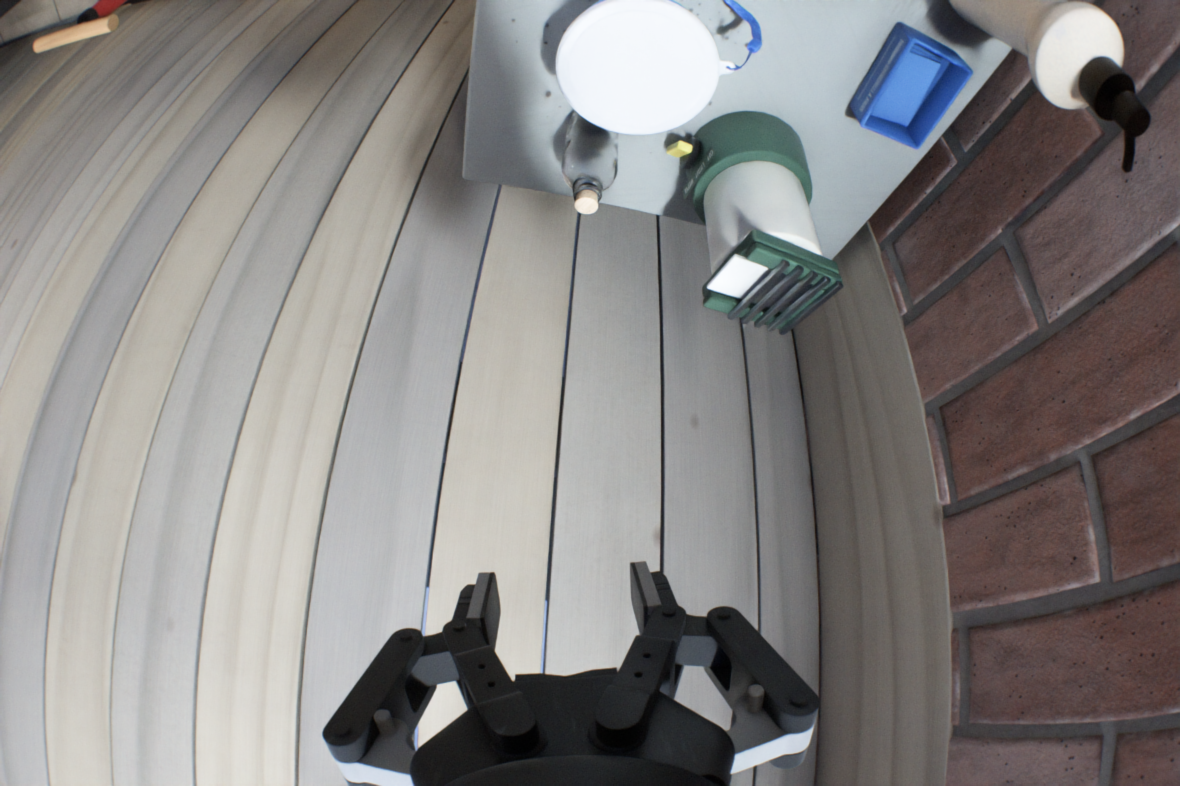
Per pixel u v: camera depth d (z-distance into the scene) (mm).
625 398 493
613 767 75
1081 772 131
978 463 293
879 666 340
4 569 237
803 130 350
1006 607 241
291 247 476
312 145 545
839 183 394
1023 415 259
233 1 693
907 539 350
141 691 258
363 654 340
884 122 317
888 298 416
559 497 436
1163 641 118
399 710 126
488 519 414
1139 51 132
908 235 394
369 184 537
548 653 376
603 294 541
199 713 272
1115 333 189
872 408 424
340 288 471
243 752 270
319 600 349
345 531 379
